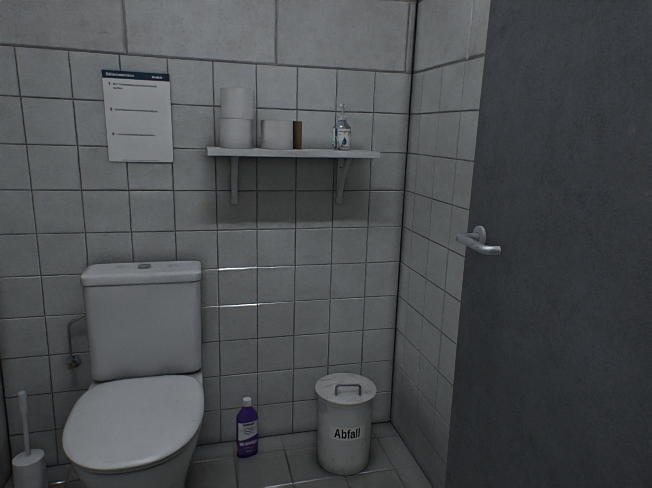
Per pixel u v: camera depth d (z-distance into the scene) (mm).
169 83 1717
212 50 1732
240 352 2008
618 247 761
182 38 1701
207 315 1940
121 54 1671
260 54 1773
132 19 1653
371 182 1982
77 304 1812
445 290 1710
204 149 1800
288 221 1934
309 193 1930
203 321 1941
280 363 2063
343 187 1930
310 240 1974
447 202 1678
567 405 881
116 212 1773
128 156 1737
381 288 2100
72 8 1607
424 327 1881
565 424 887
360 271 2058
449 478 1343
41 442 1894
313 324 2060
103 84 1669
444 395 1742
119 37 1655
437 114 1732
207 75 1745
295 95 1834
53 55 1622
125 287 1653
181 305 1713
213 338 1967
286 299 2006
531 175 963
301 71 1820
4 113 1625
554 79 896
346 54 1846
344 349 2122
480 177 1148
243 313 1974
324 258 2006
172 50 1701
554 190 899
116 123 1705
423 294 1880
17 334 1786
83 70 1651
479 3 1466
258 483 1852
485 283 1136
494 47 1084
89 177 1727
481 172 1143
